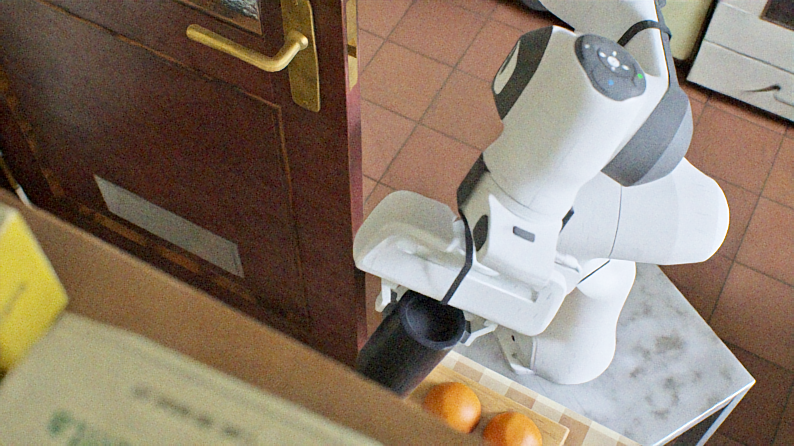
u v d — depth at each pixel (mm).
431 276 888
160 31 1296
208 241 1784
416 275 888
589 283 1155
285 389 396
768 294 2140
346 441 313
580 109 756
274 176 1474
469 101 2425
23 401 320
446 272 885
